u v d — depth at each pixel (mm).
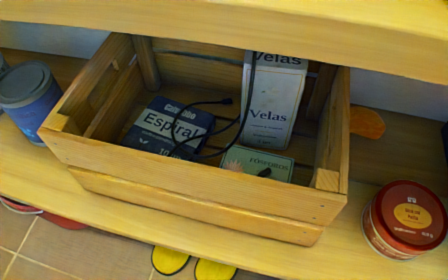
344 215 468
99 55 438
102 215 479
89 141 346
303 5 105
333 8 104
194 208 415
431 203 411
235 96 604
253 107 451
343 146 333
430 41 98
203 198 378
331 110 443
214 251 443
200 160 521
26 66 512
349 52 111
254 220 394
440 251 426
